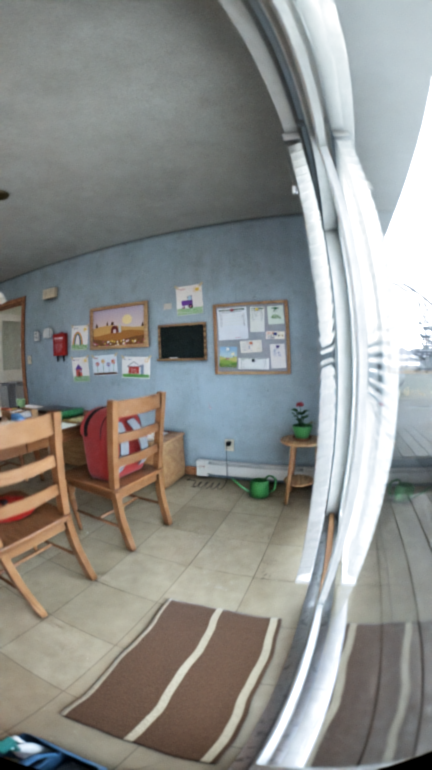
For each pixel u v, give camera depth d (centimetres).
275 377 211.5
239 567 113.5
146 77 56.8
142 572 109.1
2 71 33.6
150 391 248.6
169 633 68.3
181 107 78.8
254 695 35.9
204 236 220.9
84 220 190.7
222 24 27.4
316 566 107.5
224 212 194.2
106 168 125.2
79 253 262.1
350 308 138.6
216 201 176.3
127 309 249.8
